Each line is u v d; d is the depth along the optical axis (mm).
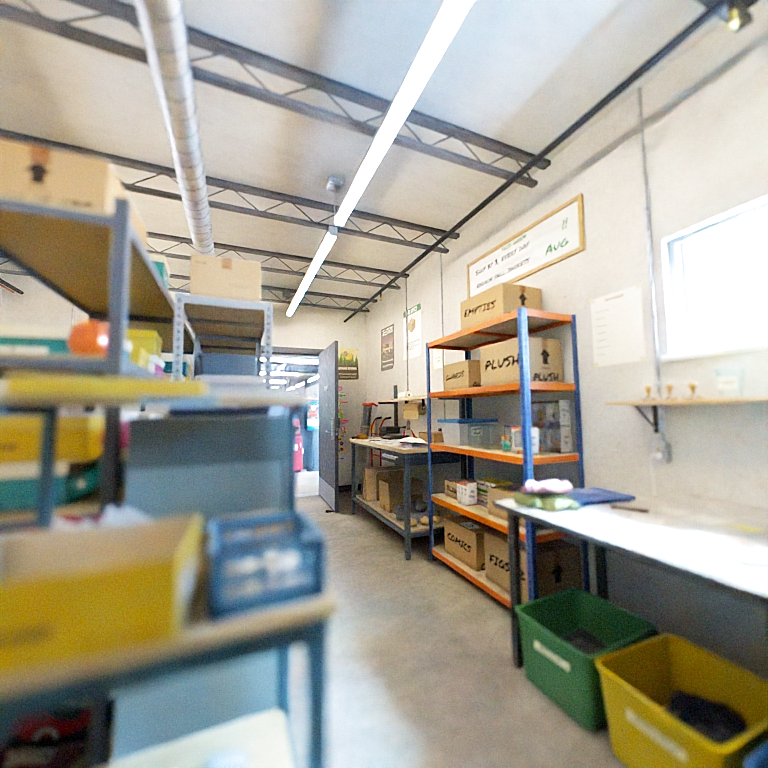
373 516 4091
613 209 1972
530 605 1669
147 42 1285
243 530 1018
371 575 2608
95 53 1642
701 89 1605
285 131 2108
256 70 1732
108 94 1852
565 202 2240
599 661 1282
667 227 1722
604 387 2002
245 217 3025
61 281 1540
